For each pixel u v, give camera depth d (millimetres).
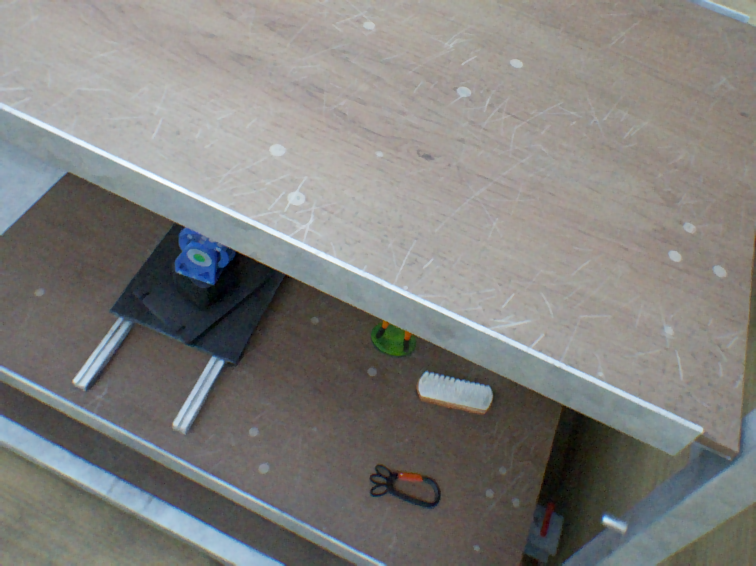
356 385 1122
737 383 553
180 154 596
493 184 641
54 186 1255
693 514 585
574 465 1562
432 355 1181
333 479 1024
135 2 709
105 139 591
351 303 573
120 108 616
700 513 580
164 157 591
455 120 686
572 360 539
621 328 566
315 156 622
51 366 1052
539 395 1170
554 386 542
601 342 554
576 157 684
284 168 607
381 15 771
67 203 1238
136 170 567
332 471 1031
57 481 1445
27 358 1053
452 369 1171
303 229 570
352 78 697
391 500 1020
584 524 1320
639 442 1216
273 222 569
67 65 637
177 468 1013
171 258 1102
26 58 633
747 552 749
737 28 889
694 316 587
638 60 806
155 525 1268
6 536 1367
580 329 558
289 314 1180
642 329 569
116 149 587
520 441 1113
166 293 1124
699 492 562
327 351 1150
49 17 672
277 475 1013
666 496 616
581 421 1665
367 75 704
